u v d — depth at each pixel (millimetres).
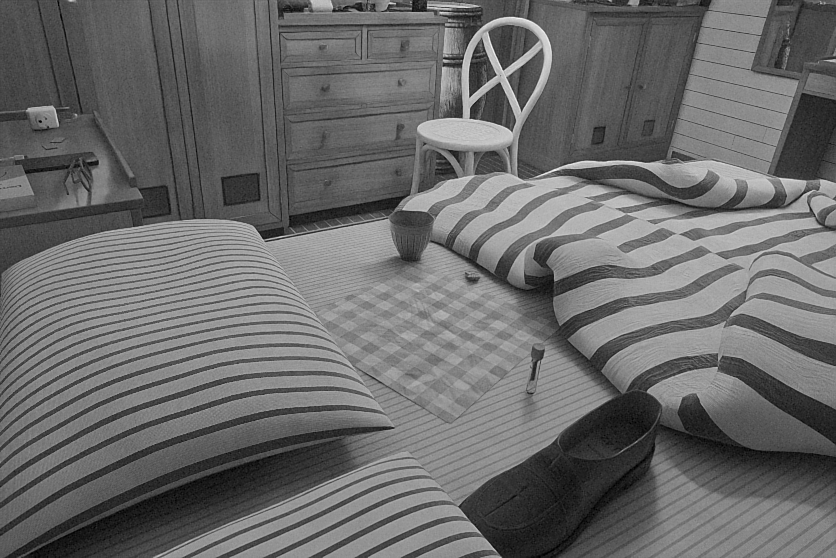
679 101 3707
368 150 2700
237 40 2123
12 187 1071
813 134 2950
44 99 1903
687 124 3717
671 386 790
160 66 2029
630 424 743
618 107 3455
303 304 820
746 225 1342
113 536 610
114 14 1901
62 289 782
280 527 503
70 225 1074
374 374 847
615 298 951
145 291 783
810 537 648
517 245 1126
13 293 818
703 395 742
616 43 3230
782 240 1286
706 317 933
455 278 1107
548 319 1007
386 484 559
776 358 760
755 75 3307
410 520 513
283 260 1143
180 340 687
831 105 2918
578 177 1551
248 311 750
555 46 3276
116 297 766
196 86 2115
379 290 1053
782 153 2877
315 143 2557
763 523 662
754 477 722
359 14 2397
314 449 722
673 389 783
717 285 1025
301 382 681
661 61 3473
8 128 1445
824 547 638
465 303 1032
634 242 1170
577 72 3184
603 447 710
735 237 1286
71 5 1831
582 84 3227
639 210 1385
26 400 632
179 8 1983
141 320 718
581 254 982
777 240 1282
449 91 3125
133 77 2005
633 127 3598
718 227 1326
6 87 1840
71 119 1509
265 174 2395
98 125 1483
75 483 570
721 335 815
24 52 1825
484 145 2352
